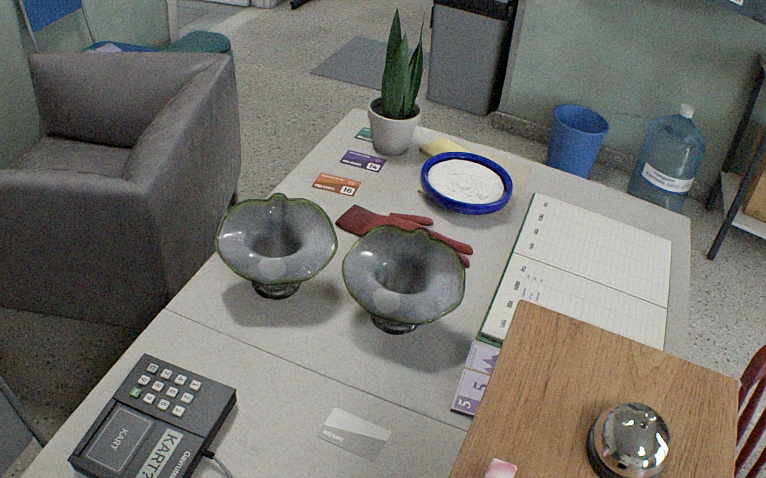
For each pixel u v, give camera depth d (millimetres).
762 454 983
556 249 1094
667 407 568
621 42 2291
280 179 2497
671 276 1073
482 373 901
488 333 950
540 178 1271
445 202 1135
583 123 2548
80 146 1787
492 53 2673
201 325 962
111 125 1746
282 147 2663
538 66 2554
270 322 971
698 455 526
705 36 2075
